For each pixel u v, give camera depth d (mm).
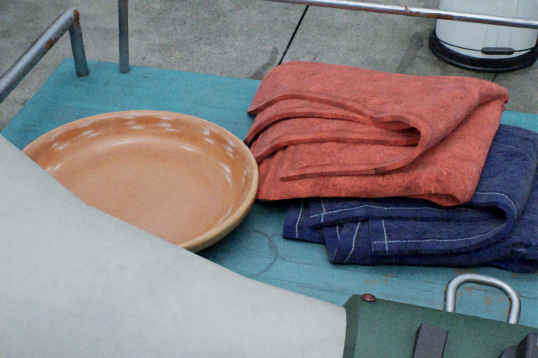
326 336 392
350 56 2505
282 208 597
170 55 2504
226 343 379
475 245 536
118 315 367
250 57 2498
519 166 572
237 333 382
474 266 554
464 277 459
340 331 395
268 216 591
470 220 555
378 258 546
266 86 678
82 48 712
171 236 562
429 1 2774
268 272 549
